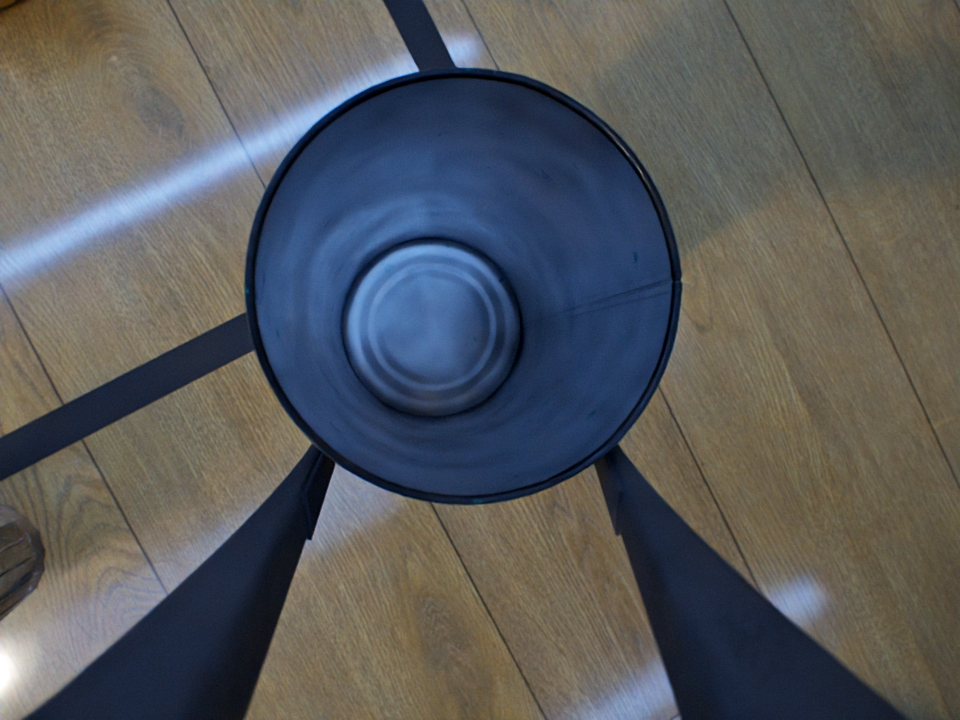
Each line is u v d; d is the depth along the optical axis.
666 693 0.355
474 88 0.151
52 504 0.320
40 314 0.320
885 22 0.375
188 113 0.329
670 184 0.358
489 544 0.345
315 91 0.337
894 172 0.374
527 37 0.350
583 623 0.350
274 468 0.333
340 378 0.259
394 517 0.339
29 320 0.320
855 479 0.369
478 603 0.344
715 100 0.362
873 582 0.370
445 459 0.196
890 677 0.371
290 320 0.182
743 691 0.089
